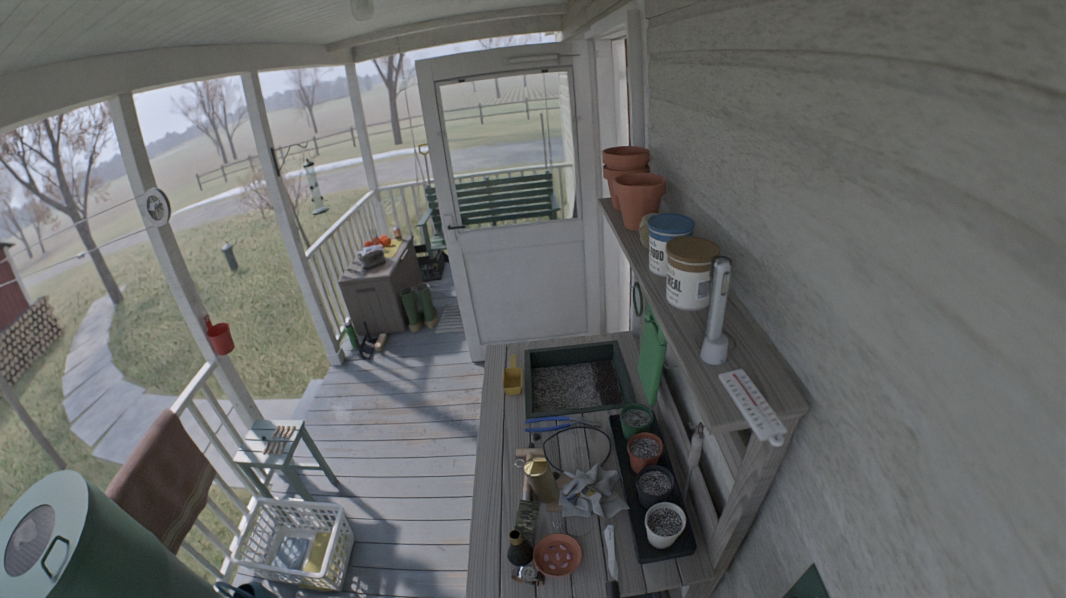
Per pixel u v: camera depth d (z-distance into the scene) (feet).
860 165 1.390
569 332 9.677
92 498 1.916
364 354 10.507
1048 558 0.465
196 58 4.891
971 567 0.750
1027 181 0.626
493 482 3.808
